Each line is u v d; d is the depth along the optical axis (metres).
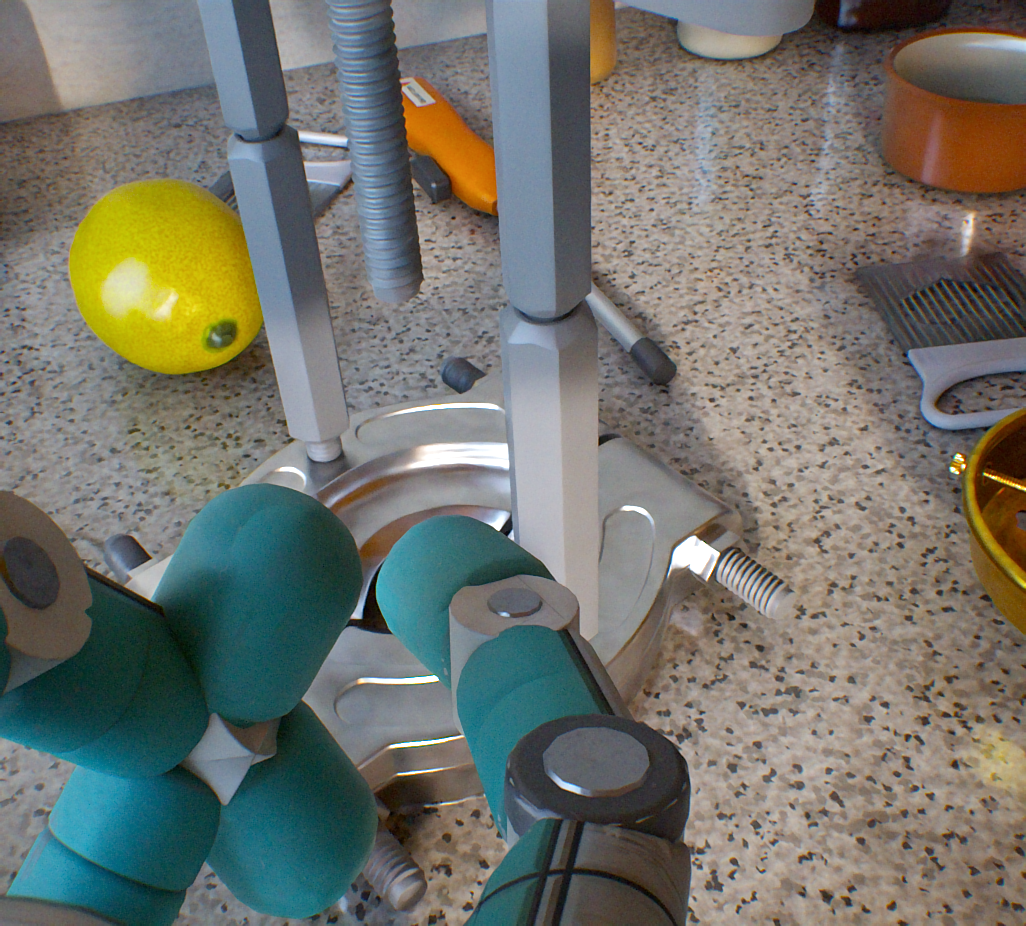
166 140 0.653
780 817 0.321
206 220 0.451
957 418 0.430
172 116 0.676
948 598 0.375
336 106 0.673
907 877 0.306
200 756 0.130
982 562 0.344
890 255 0.524
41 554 0.112
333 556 0.128
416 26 0.725
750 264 0.525
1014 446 0.375
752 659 0.362
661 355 0.459
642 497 0.376
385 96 0.266
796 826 0.319
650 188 0.581
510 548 0.156
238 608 0.123
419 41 0.731
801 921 0.299
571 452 0.269
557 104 0.215
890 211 0.552
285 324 0.356
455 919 0.305
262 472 0.396
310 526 0.127
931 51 0.586
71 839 0.127
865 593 0.379
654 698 0.353
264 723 0.133
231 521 0.126
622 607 0.344
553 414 0.260
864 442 0.433
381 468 0.402
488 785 0.124
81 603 0.115
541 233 0.232
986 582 0.345
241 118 0.315
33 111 0.687
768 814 0.322
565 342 0.249
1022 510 0.375
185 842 0.130
